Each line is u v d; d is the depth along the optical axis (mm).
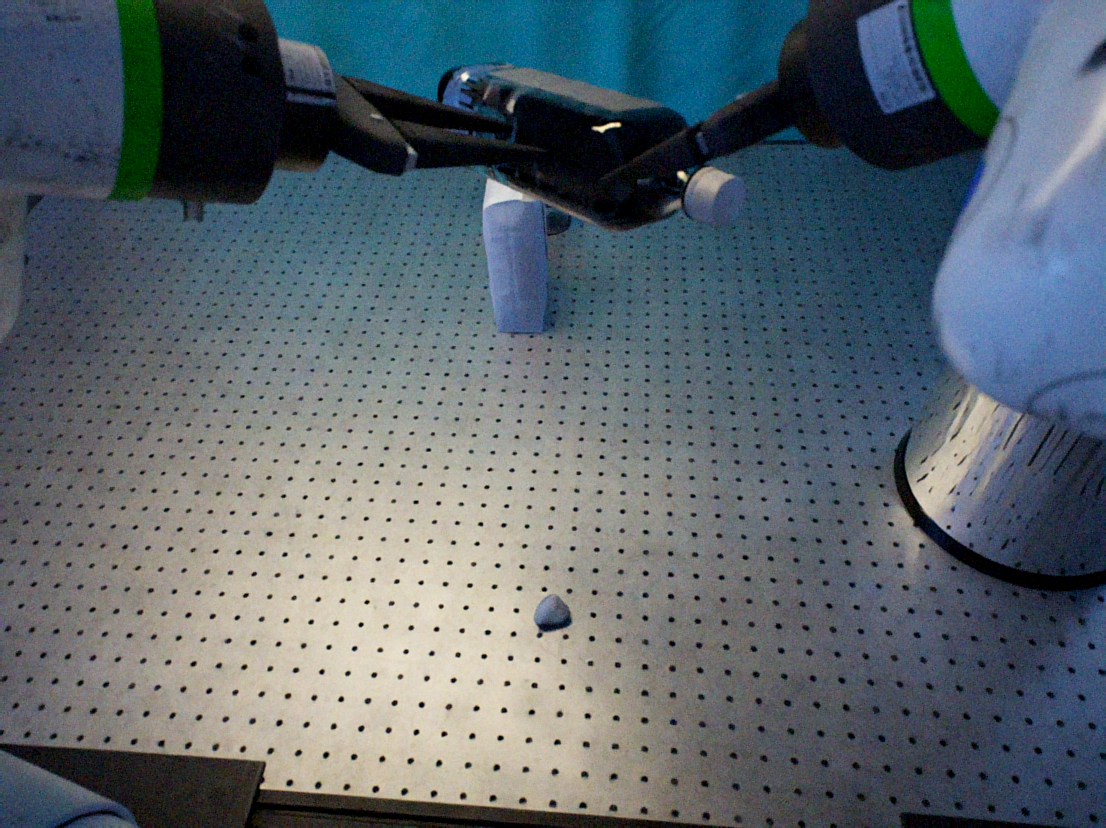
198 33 344
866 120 333
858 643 767
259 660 785
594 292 1133
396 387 1026
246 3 364
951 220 1203
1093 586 793
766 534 853
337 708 749
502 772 704
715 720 725
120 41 323
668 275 1150
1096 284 179
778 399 980
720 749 708
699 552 842
